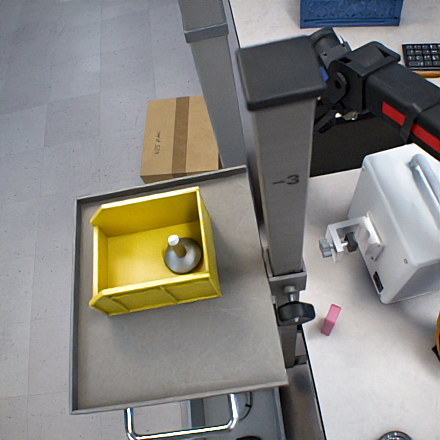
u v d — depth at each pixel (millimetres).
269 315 446
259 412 1425
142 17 2453
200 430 405
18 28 2626
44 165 2066
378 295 732
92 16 2539
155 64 2257
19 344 1673
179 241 444
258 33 1090
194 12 542
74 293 480
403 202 586
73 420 1510
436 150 427
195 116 1405
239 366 428
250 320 447
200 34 571
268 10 1124
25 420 1533
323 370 708
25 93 2324
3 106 2308
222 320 452
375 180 609
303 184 285
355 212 747
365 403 675
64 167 2040
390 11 994
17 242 1891
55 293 1748
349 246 679
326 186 861
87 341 465
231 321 450
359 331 727
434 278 637
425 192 587
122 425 1478
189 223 505
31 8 2706
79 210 538
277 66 207
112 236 513
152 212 471
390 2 971
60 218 1911
